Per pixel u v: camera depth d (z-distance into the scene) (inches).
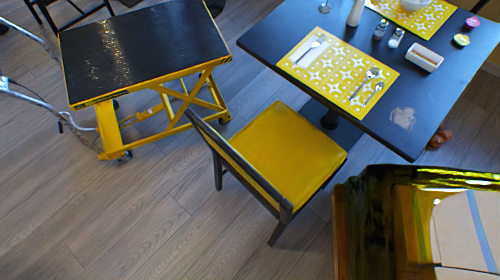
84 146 72.11
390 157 69.84
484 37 47.53
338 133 72.15
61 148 71.93
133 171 68.96
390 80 43.50
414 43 45.19
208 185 67.11
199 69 52.20
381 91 42.61
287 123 53.54
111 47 53.41
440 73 44.26
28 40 88.80
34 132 74.08
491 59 79.10
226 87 79.92
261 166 49.73
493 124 73.62
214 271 58.98
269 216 63.75
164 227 63.01
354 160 69.58
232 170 51.50
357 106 41.48
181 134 73.32
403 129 39.93
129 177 68.29
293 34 48.30
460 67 44.76
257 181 32.31
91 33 55.11
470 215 40.07
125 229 62.94
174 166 69.38
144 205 65.24
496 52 77.28
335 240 60.66
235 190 66.48
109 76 50.38
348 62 45.17
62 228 63.14
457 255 37.77
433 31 48.01
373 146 71.21
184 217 63.90
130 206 65.19
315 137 52.12
